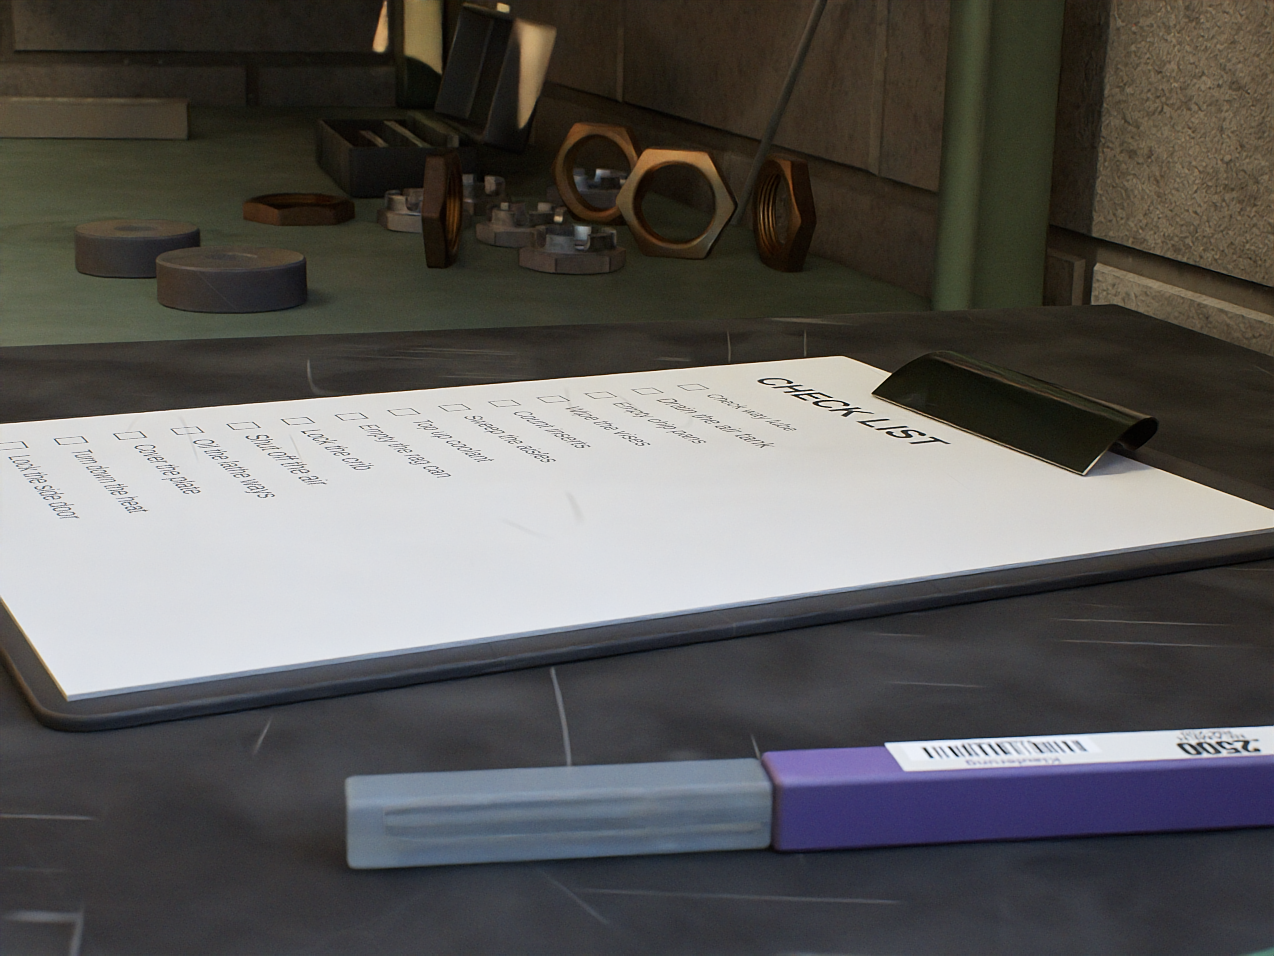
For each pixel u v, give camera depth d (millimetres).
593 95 1490
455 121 1354
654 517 498
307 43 1825
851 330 756
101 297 906
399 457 546
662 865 326
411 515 495
